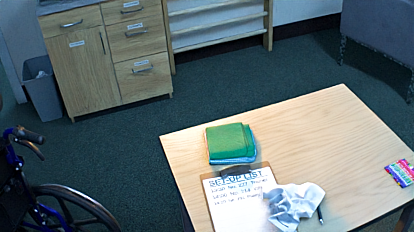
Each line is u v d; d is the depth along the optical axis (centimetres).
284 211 101.2
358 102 145.0
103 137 249.8
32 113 274.7
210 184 117.7
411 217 119.8
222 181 118.4
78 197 150.0
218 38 316.2
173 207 200.9
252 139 131.7
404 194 107.0
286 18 328.0
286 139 132.0
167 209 200.0
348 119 137.6
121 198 207.5
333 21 346.3
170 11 289.9
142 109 271.5
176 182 119.9
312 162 122.2
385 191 109.1
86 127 258.9
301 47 325.4
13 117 271.8
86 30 225.0
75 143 246.2
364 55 308.9
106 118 265.6
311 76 290.1
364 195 108.9
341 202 107.9
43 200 207.2
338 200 108.7
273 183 116.1
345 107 143.2
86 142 246.5
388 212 102.9
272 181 116.8
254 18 317.4
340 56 293.5
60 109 265.1
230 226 104.4
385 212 102.8
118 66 244.7
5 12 247.6
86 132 254.6
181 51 298.6
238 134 132.6
